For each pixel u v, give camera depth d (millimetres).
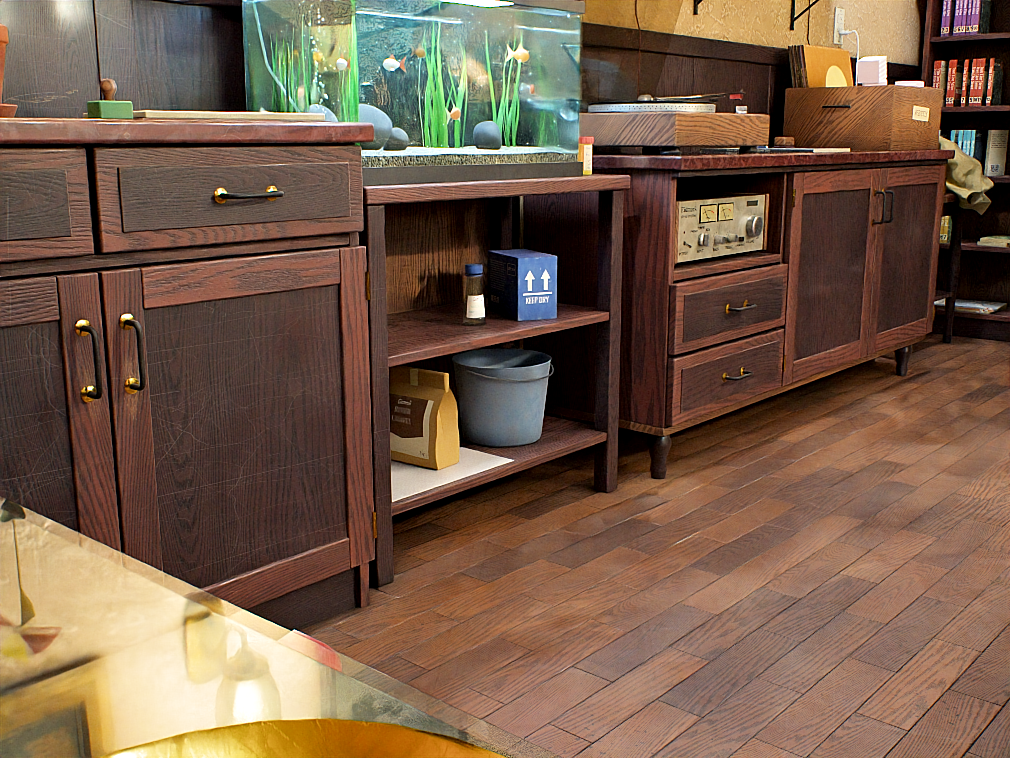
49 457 1352
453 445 2135
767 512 2290
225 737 231
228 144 1853
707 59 3164
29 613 340
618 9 2818
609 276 2311
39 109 1708
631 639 1711
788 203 2706
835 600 1854
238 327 1539
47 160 1290
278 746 232
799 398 3294
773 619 1781
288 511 1656
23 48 1676
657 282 2369
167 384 1465
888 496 2392
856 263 3060
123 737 269
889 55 4152
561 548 2090
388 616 1794
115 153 1354
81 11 1736
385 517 1893
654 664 1629
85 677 299
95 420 1385
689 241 2439
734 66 3285
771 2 3413
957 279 4115
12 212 1264
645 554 2060
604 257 2311
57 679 298
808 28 3614
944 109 4207
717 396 2540
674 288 2347
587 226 2469
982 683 1572
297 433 1648
